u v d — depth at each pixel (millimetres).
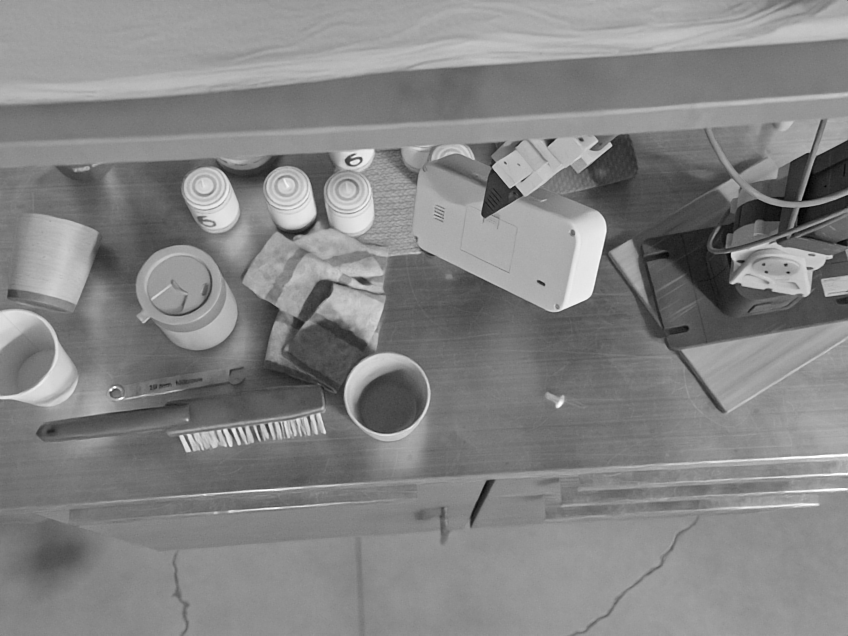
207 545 1841
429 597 1940
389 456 1109
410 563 1957
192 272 1052
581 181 1181
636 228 1183
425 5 392
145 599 1940
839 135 1215
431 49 389
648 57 410
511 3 390
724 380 1121
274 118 403
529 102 405
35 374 1124
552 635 1922
